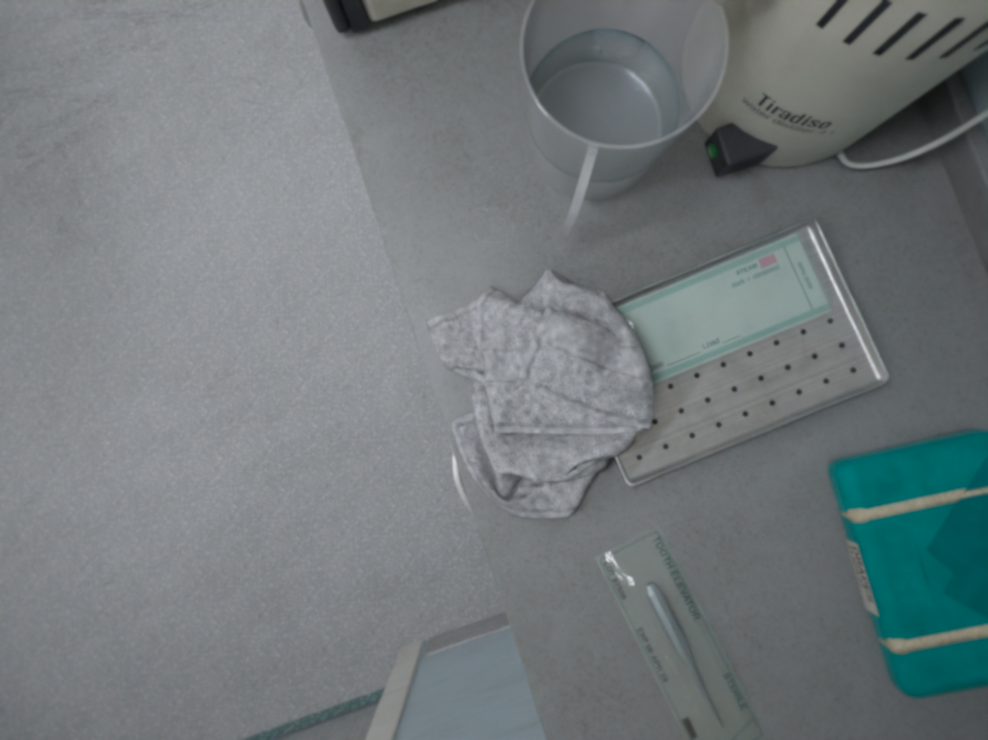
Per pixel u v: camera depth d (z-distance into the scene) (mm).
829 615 720
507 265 750
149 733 1606
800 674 717
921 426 730
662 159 753
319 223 1673
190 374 1656
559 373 690
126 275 1674
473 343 723
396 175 758
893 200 746
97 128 1698
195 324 1663
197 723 1605
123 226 1682
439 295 749
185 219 1680
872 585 690
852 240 744
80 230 1683
